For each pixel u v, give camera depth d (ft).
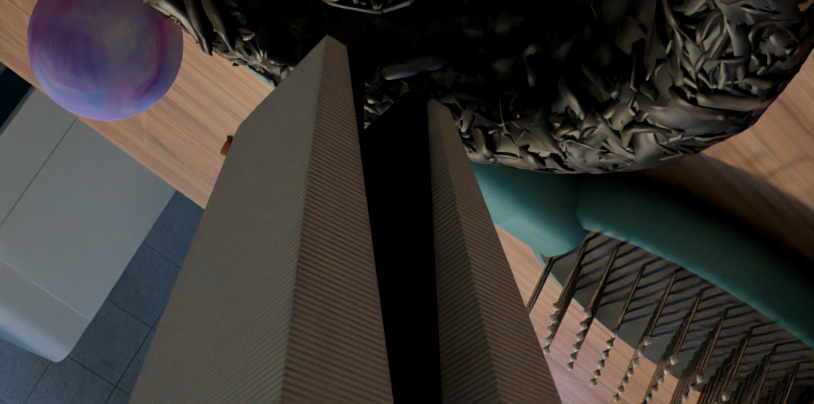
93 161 6.598
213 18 0.445
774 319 0.621
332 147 0.183
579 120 0.373
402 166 0.212
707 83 0.306
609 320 0.757
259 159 0.202
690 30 0.297
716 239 0.612
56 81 0.700
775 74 0.298
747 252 0.613
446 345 0.184
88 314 6.595
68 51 0.685
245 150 0.215
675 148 0.352
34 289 6.364
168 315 0.195
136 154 1.171
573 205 0.640
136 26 0.696
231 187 0.208
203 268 0.193
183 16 0.450
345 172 0.180
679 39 0.304
